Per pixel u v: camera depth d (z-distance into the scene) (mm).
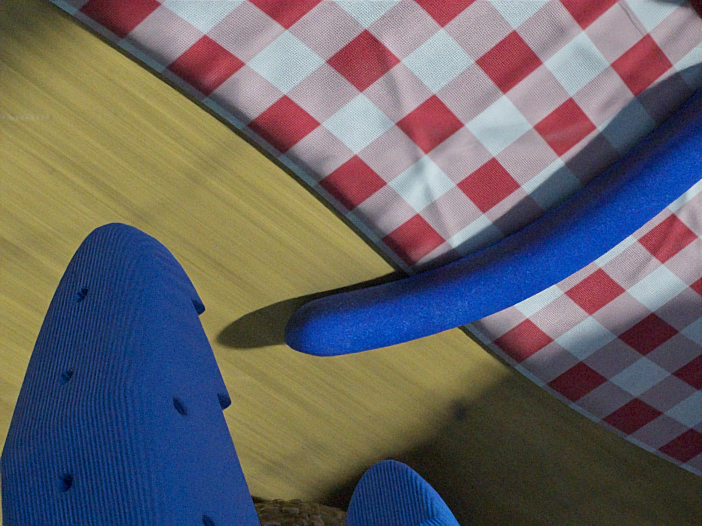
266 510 286
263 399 289
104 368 118
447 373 290
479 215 263
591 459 313
